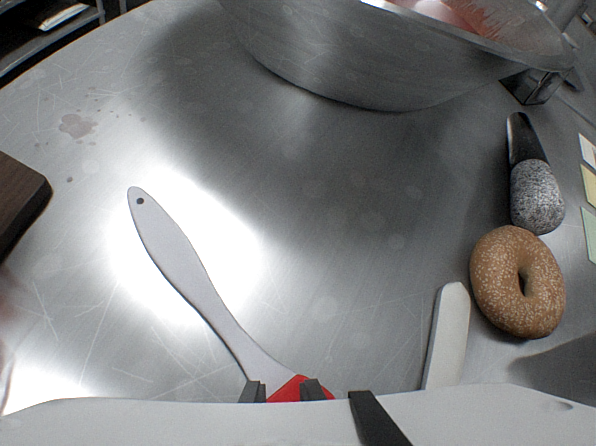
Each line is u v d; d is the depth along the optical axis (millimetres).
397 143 273
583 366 196
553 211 216
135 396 142
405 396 54
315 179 234
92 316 156
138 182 204
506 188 278
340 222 219
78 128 217
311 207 221
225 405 54
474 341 193
